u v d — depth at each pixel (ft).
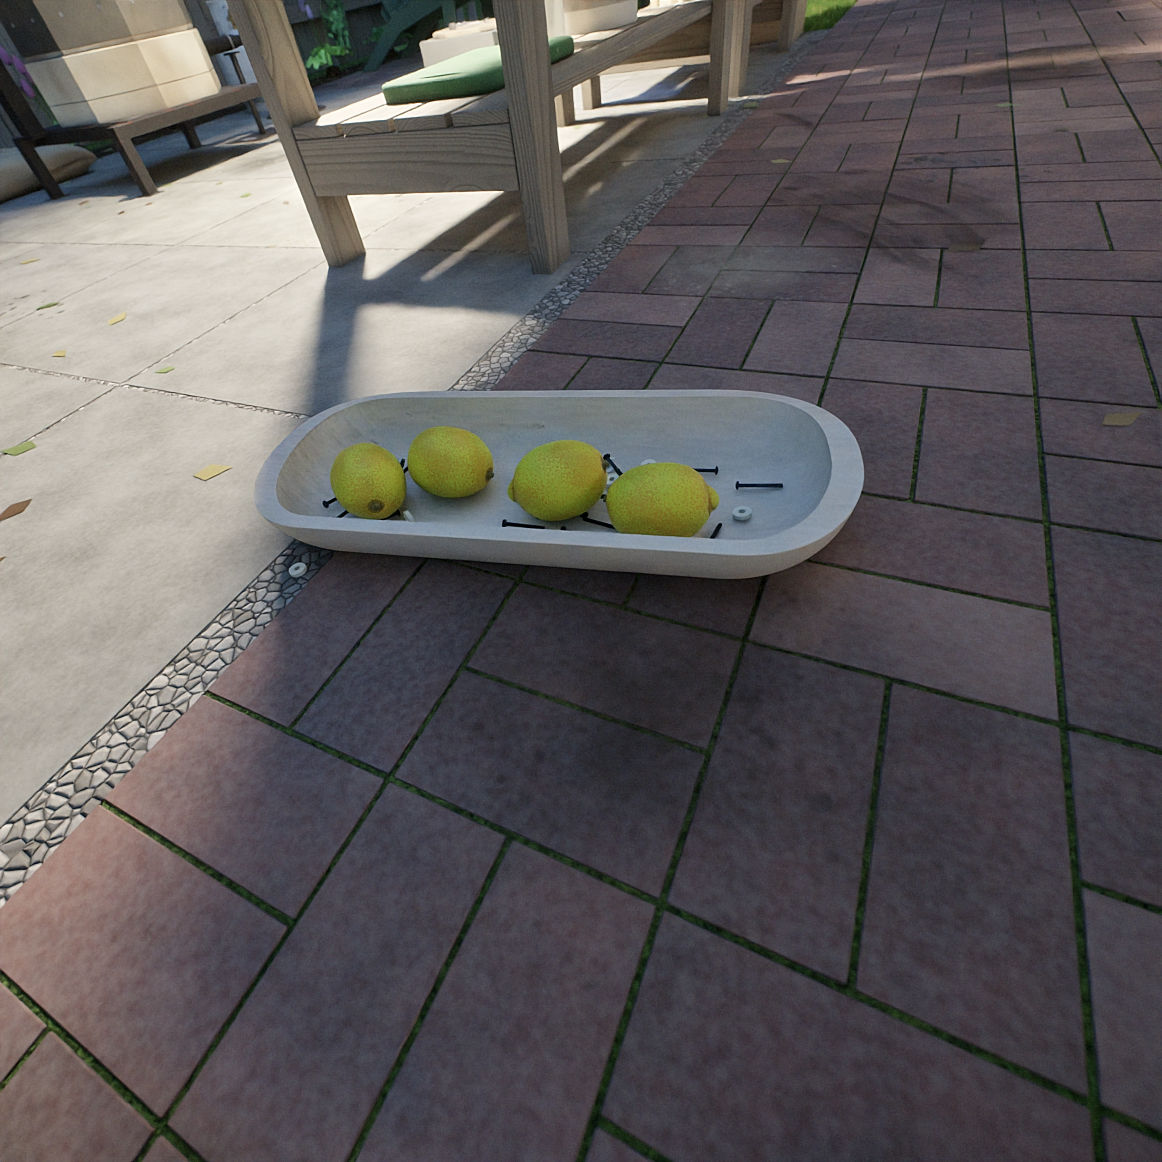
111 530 2.254
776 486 1.793
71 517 2.357
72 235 5.943
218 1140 0.984
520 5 2.611
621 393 1.992
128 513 2.318
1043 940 1.013
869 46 6.856
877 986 1.002
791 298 2.783
